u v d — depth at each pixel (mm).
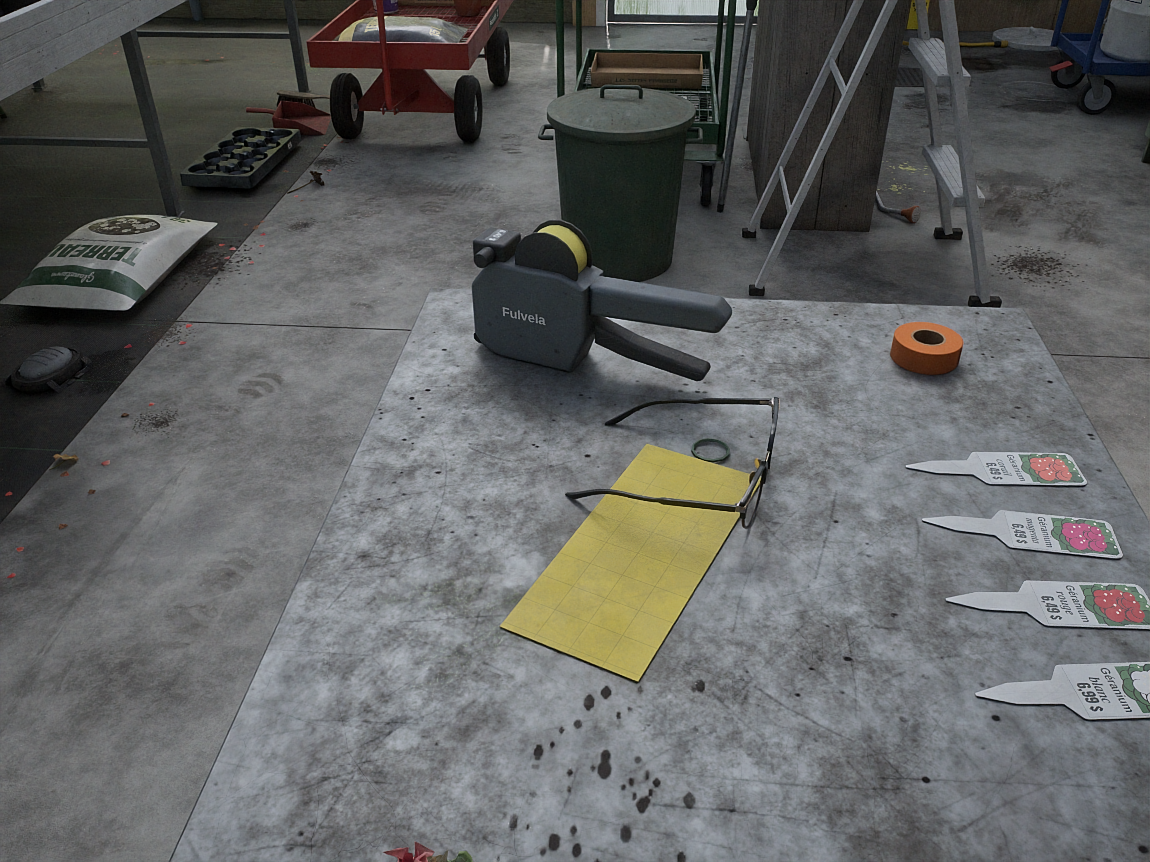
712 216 3405
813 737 576
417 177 3728
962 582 680
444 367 917
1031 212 3412
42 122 4298
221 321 2821
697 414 850
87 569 1983
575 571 689
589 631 643
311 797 546
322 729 584
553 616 654
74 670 1769
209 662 1781
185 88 4697
